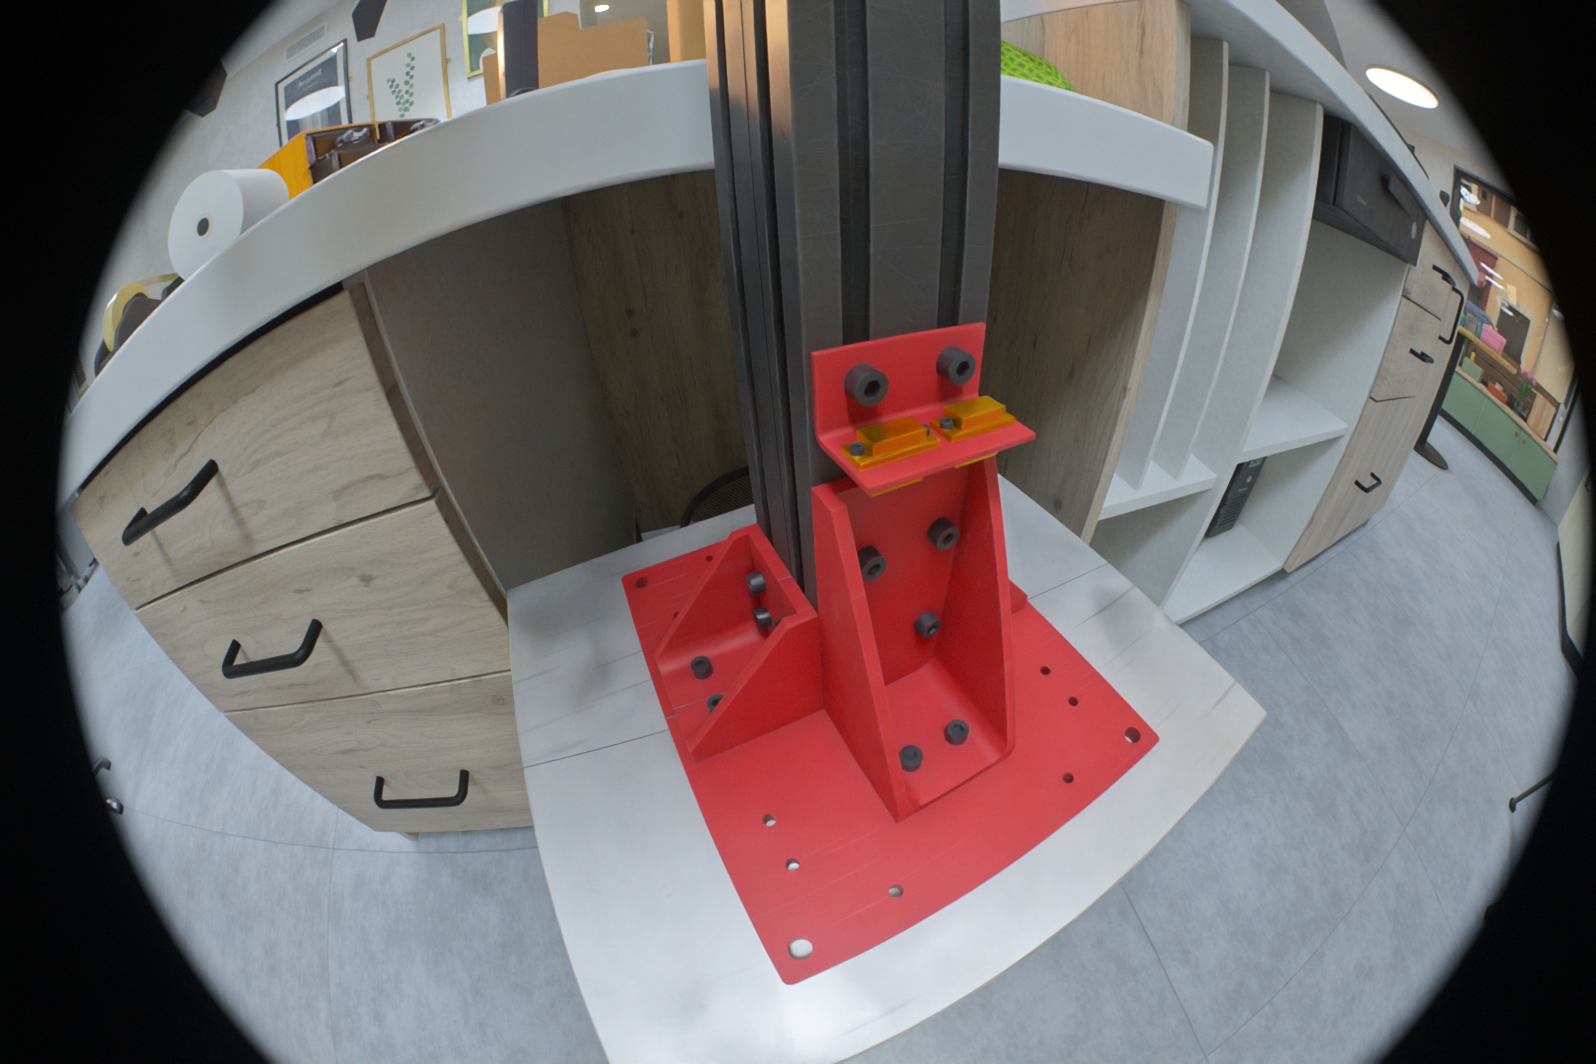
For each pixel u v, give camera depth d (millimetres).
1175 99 207
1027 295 453
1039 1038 367
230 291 107
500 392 362
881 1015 134
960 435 135
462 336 291
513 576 338
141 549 142
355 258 136
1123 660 251
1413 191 239
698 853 188
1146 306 316
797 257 107
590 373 755
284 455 183
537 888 522
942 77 89
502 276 375
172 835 310
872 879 171
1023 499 361
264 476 182
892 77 86
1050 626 261
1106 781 192
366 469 212
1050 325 434
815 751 215
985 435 137
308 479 198
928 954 153
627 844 189
